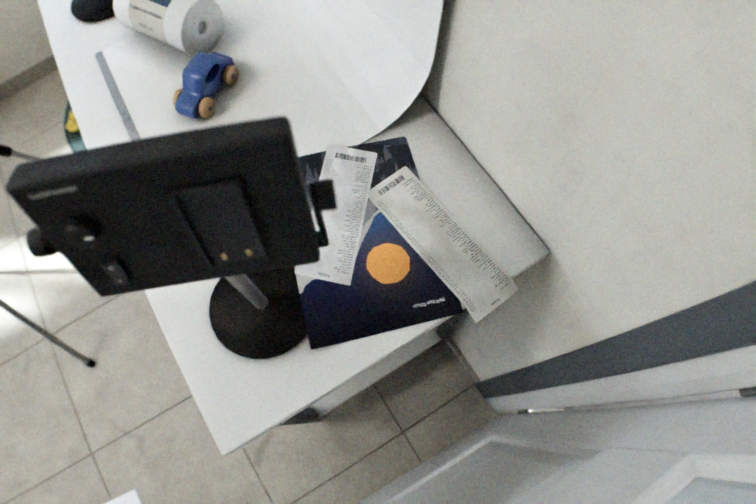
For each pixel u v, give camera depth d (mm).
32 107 1771
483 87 560
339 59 716
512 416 1192
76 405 1356
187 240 327
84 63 731
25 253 1535
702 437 408
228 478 1297
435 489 912
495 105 558
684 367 485
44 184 263
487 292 596
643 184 412
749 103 280
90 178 267
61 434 1323
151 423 1346
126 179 273
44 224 287
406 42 625
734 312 376
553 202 558
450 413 1375
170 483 1286
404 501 966
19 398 1356
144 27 686
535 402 1004
